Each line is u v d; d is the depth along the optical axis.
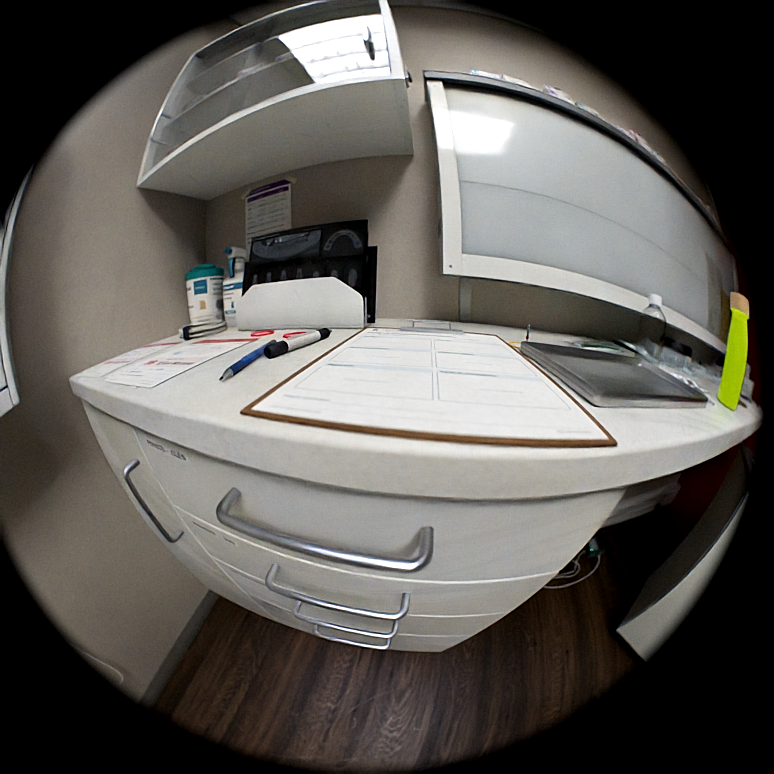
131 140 0.163
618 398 0.122
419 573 0.180
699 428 0.065
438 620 0.240
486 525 0.142
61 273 0.170
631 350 0.360
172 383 0.190
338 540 0.178
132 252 0.344
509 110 0.217
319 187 0.474
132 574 0.291
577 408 0.125
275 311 0.435
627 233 0.251
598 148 0.177
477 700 0.199
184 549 0.361
